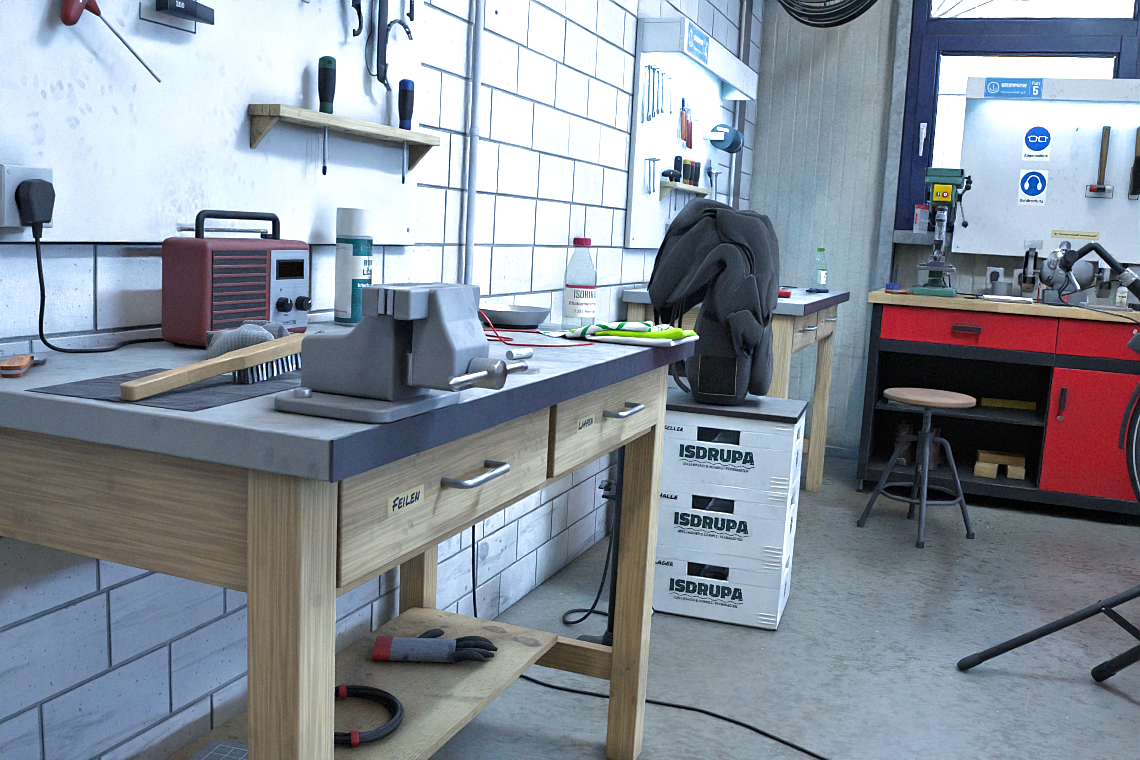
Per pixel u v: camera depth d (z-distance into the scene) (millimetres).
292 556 927
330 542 968
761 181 5214
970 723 2302
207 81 1532
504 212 2592
